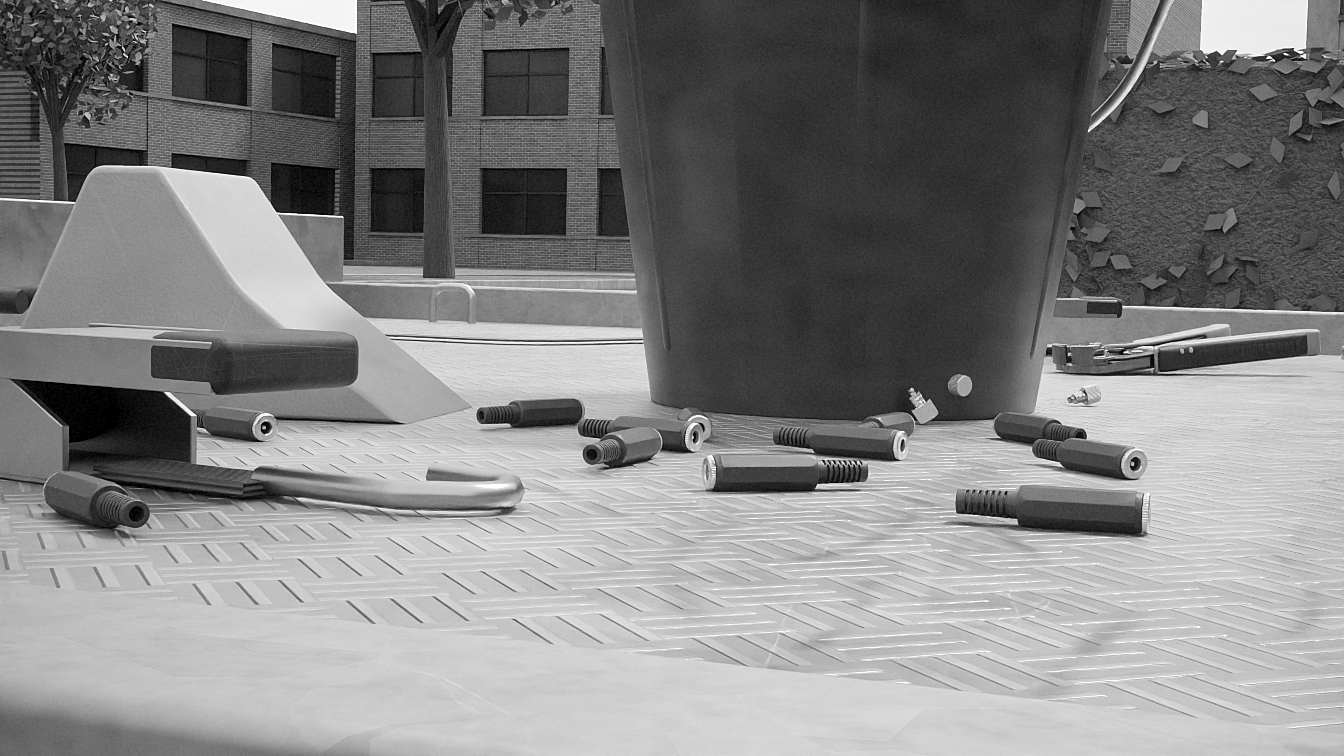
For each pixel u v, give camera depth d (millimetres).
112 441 663
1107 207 5507
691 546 506
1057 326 1884
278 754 151
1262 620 417
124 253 861
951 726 154
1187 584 462
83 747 159
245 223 909
